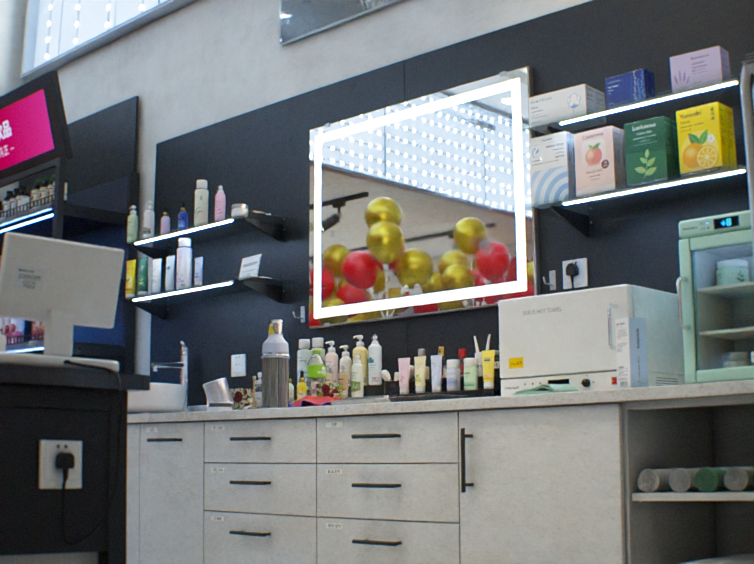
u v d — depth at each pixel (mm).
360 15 4120
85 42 5389
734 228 2631
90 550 1961
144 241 4565
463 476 2871
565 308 2948
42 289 1964
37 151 4884
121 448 2035
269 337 3547
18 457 1880
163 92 4990
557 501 2713
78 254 2012
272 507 3423
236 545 3522
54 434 1939
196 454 3713
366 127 3995
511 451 2828
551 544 2709
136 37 5211
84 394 1991
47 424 1931
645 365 2646
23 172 4929
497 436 2864
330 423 3289
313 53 4304
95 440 2000
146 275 4581
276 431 3449
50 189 4813
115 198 5099
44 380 1900
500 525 2823
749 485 2468
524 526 2772
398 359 3576
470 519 2892
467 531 2894
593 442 2663
